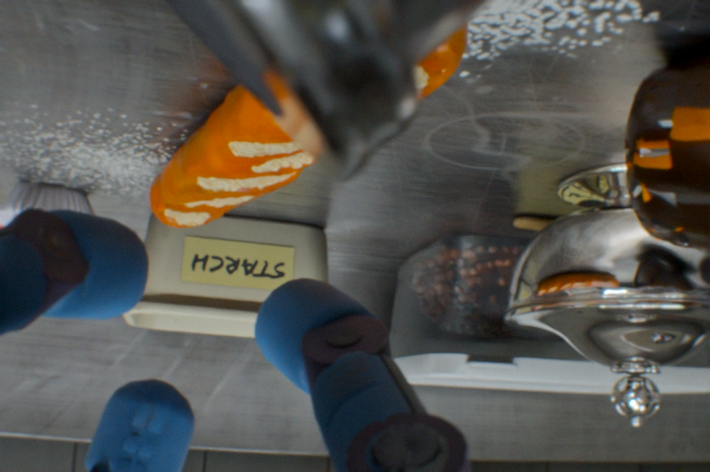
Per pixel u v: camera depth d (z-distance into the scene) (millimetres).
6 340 516
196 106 277
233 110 241
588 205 366
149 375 539
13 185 400
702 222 193
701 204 189
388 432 105
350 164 56
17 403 510
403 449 101
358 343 130
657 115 197
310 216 435
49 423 513
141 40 226
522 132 285
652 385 320
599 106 256
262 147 245
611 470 654
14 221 118
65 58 240
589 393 630
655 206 203
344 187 373
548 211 395
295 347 137
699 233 197
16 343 518
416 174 345
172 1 74
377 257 544
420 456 99
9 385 511
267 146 244
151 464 149
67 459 538
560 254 299
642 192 204
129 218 465
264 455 578
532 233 445
